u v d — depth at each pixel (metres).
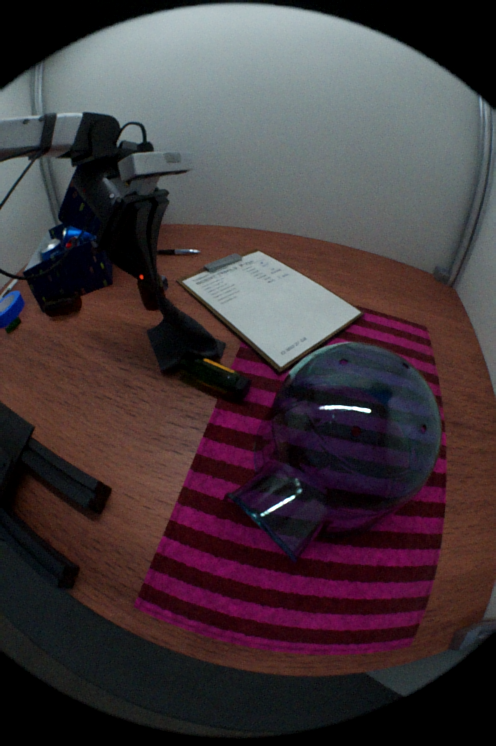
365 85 0.261
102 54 0.208
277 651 0.163
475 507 0.237
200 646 0.172
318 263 0.593
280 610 0.201
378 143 0.391
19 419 0.300
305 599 0.207
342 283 0.543
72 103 0.378
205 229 0.724
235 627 0.189
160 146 0.548
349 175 0.496
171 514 0.276
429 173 0.386
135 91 0.380
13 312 0.515
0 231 0.556
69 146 0.173
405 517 0.253
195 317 0.479
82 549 0.240
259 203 0.645
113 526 0.265
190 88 0.378
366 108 0.321
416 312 0.491
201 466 0.313
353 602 0.195
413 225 0.525
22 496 0.270
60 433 0.340
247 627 0.188
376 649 0.139
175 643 0.172
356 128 0.381
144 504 0.285
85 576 0.216
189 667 0.495
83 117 0.154
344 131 0.401
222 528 0.266
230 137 0.499
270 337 0.426
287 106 0.388
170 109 0.441
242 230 0.711
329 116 0.379
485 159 0.226
